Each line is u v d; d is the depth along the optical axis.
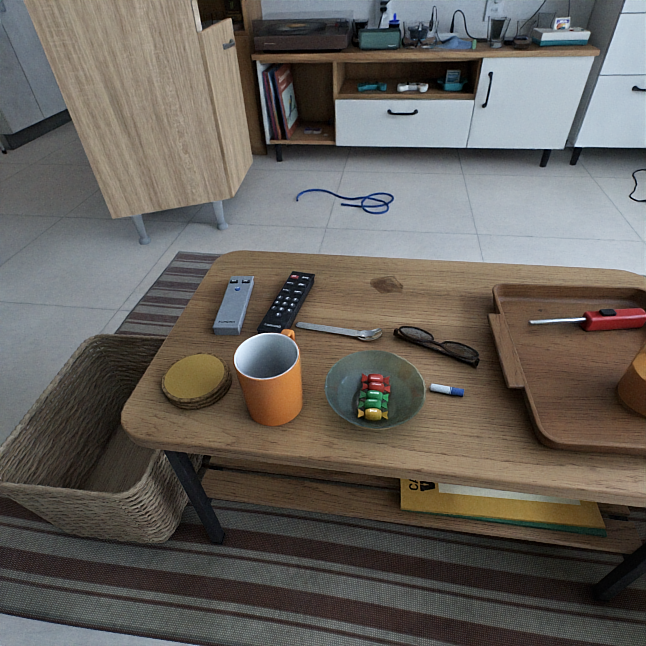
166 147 1.515
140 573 0.788
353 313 0.692
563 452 0.491
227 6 2.047
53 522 0.789
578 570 0.766
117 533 0.805
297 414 0.541
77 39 1.254
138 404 0.566
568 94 1.885
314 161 2.333
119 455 0.970
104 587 0.772
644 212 1.769
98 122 1.402
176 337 0.664
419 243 1.647
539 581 0.755
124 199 1.580
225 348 0.641
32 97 2.685
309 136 2.261
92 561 0.807
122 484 0.915
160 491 0.740
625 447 0.462
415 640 0.697
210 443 0.517
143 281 1.519
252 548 0.814
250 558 0.801
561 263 1.510
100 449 0.966
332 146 2.502
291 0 2.118
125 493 0.653
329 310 0.700
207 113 1.489
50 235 1.802
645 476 0.465
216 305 0.721
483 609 0.726
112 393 1.009
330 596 0.749
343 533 0.829
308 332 0.662
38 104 2.734
